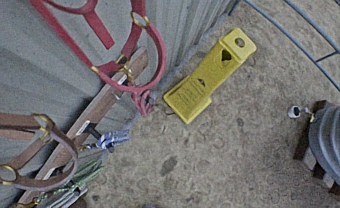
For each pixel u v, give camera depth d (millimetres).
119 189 1198
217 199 1229
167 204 1202
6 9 127
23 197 385
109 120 840
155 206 1194
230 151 1300
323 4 1730
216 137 1312
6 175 277
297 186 1281
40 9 82
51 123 198
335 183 1277
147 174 1233
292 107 1347
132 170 1231
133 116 1210
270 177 1282
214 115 1339
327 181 1167
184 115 1256
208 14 986
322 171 1225
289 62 1488
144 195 1204
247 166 1288
